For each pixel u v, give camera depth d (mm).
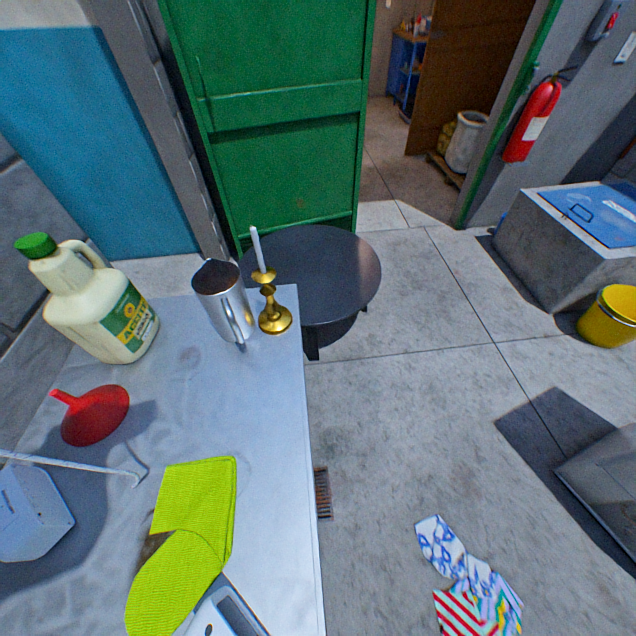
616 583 991
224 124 1389
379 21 4305
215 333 666
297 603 373
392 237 2315
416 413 1382
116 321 542
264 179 1674
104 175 1730
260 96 1353
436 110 3013
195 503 438
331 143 1643
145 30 1192
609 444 1112
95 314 503
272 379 585
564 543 1058
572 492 1137
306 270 1497
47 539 398
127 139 1597
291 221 1951
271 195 1763
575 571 1011
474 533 1079
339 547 1063
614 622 931
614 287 1541
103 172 1717
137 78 1255
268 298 608
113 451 502
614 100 1741
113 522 436
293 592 380
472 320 1740
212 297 516
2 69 1342
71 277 481
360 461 1251
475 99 2977
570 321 1712
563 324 1699
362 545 1064
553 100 1550
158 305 730
